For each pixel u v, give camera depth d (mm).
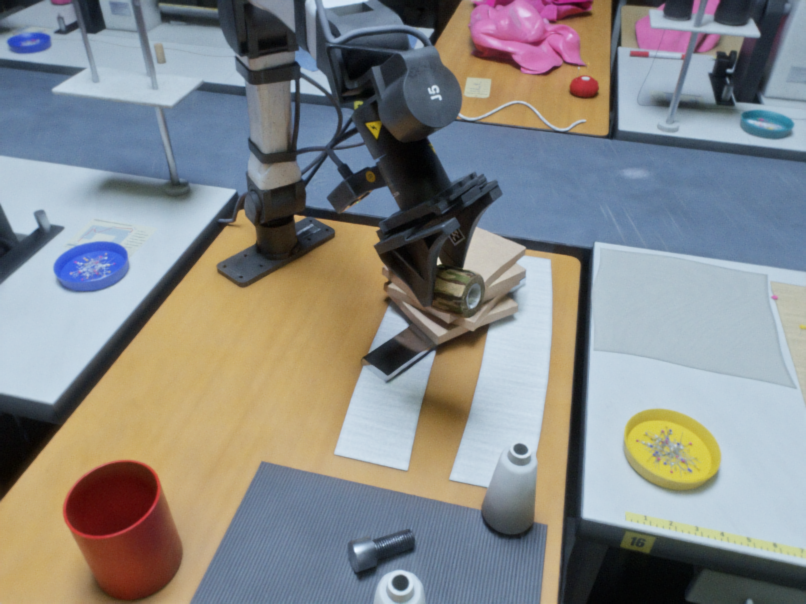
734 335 929
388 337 942
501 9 1767
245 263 1057
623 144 1419
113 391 859
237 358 908
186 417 828
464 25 2008
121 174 1247
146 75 1070
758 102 1592
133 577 626
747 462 764
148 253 1056
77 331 915
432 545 696
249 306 992
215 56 1722
